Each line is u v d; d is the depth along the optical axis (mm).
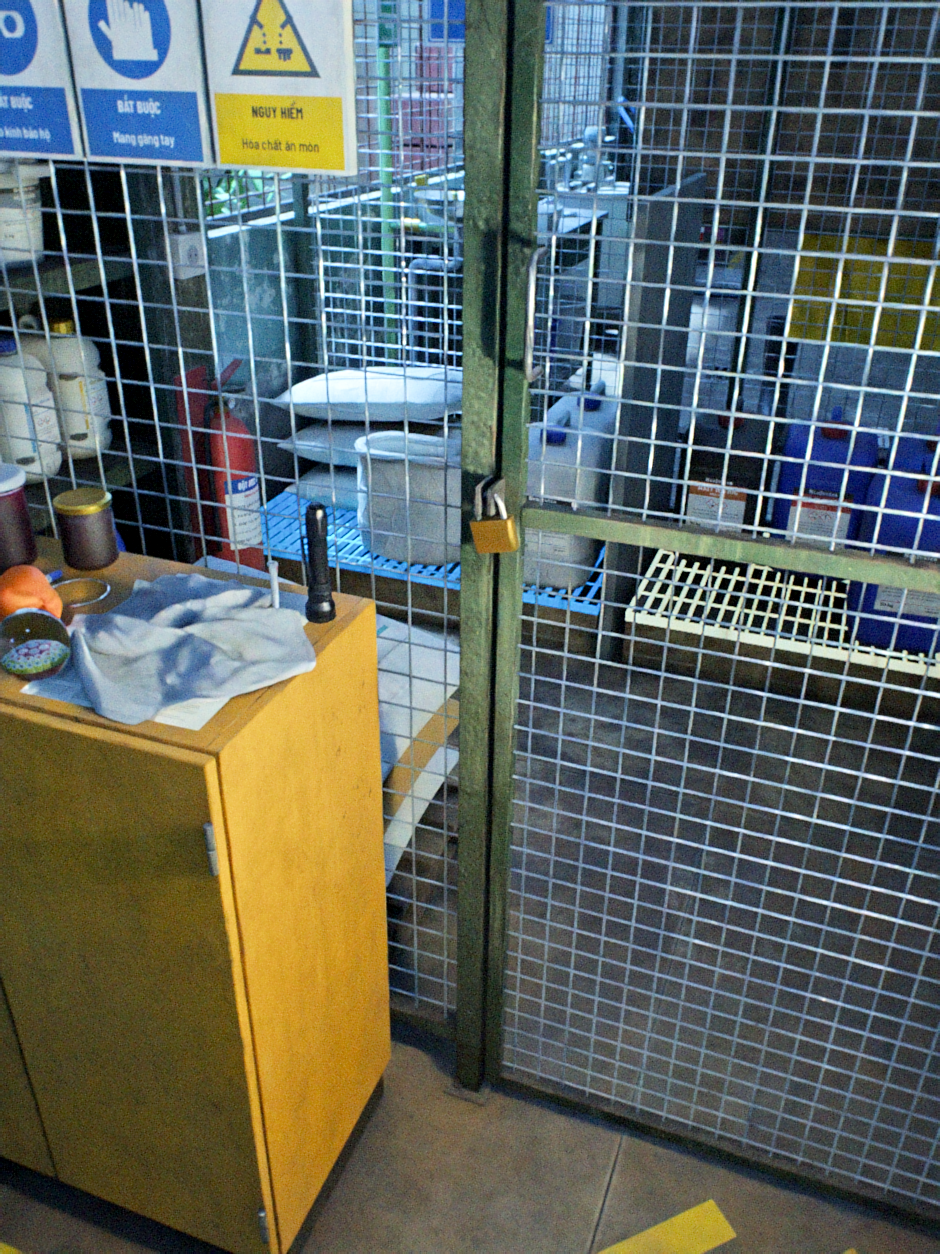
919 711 2681
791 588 3277
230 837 1040
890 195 2851
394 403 3152
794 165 2870
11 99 1180
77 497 1304
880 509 1058
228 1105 1227
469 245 1075
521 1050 1624
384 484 2981
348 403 3222
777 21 2721
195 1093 1241
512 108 1001
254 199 6716
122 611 1229
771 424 1061
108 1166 1400
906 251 2964
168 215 2178
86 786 1053
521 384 1123
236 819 1044
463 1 2969
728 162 2954
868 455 2843
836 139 2808
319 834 1242
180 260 2175
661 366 1071
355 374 3301
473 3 971
